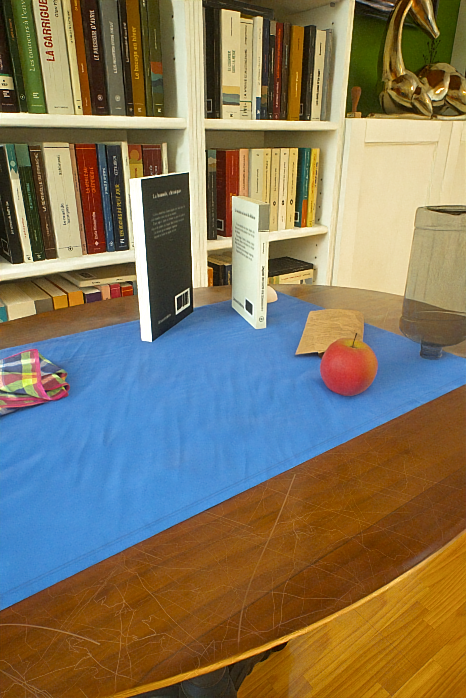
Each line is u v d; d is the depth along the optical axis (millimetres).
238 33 933
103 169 878
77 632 286
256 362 624
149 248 642
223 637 284
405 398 540
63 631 287
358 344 538
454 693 990
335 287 938
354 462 435
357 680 1011
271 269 1208
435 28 1333
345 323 700
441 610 1160
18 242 838
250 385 567
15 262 845
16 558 335
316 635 1100
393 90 1320
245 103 1000
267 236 680
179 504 384
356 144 1147
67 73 793
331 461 436
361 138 1150
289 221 1168
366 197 1236
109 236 925
